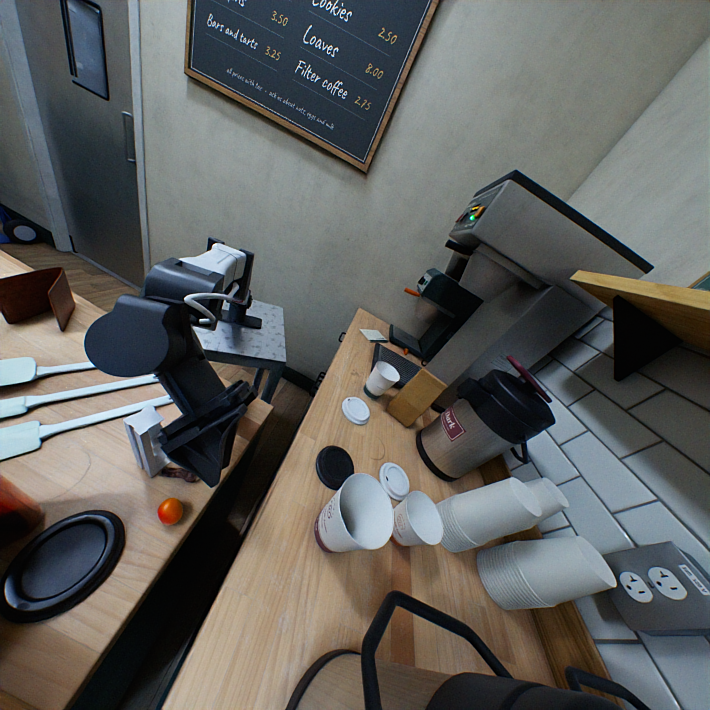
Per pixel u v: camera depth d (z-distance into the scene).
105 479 0.266
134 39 0.910
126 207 1.436
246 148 1.052
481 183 0.913
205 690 0.186
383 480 0.453
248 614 0.235
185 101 1.004
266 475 1.155
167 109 1.037
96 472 0.266
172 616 0.667
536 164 0.838
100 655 0.176
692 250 0.417
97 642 0.179
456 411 0.513
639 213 0.559
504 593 0.351
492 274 0.567
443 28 0.717
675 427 0.335
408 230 1.073
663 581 0.255
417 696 0.127
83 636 0.178
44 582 0.184
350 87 0.845
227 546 0.865
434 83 0.794
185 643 0.638
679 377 0.357
